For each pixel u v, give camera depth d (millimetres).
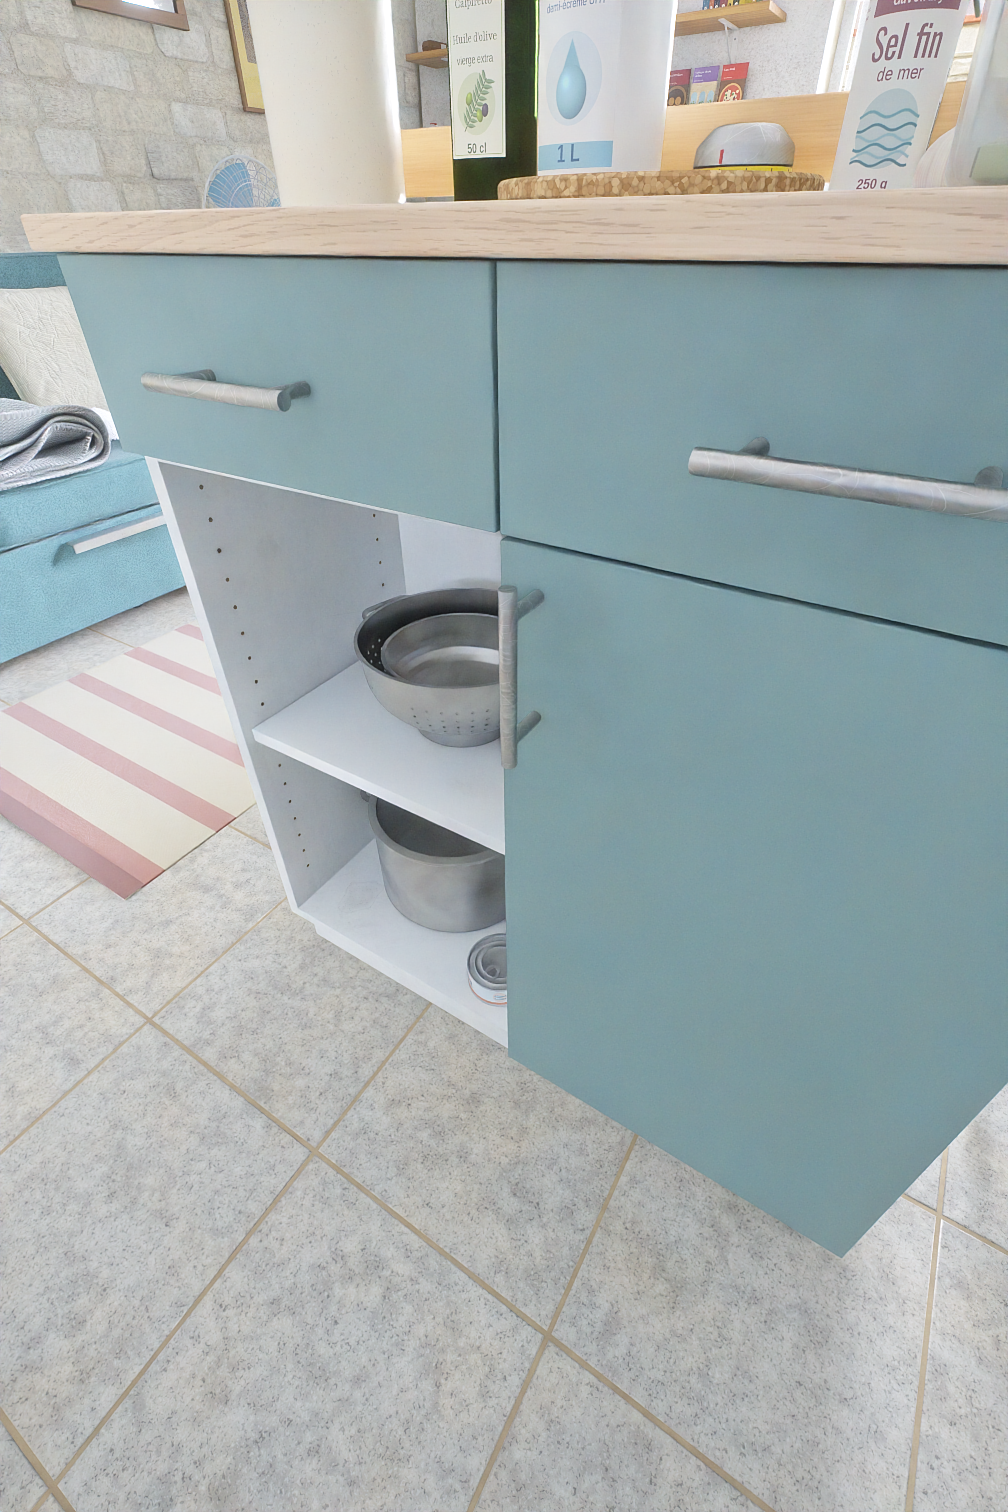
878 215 250
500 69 504
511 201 314
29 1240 766
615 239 299
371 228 356
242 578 729
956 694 333
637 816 496
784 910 468
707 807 456
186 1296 724
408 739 789
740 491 337
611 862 539
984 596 305
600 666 441
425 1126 860
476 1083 903
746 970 521
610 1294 723
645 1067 677
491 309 356
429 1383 668
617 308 323
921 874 397
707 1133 681
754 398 312
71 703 1627
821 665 362
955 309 260
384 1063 926
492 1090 895
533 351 355
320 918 987
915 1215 779
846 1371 673
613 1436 638
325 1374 674
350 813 1038
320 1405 656
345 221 362
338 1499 608
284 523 753
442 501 439
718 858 475
